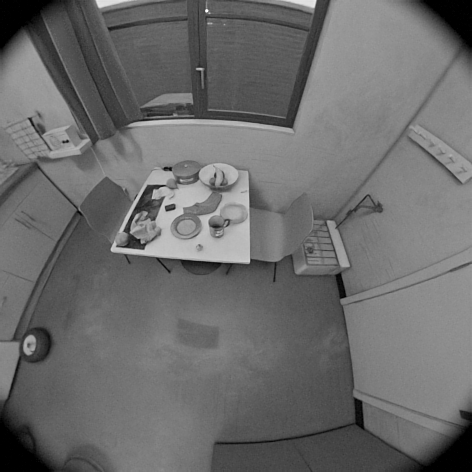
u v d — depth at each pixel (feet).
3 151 2.459
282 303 4.369
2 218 2.328
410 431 1.325
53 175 3.567
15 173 2.689
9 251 2.545
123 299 3.995
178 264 4.783
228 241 2.590
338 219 5.009
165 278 4.498
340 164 3.407
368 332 3.143
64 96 1.477
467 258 1.340
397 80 1.632
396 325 2.441
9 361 2.029
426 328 1.811
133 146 3.150
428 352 1.646
